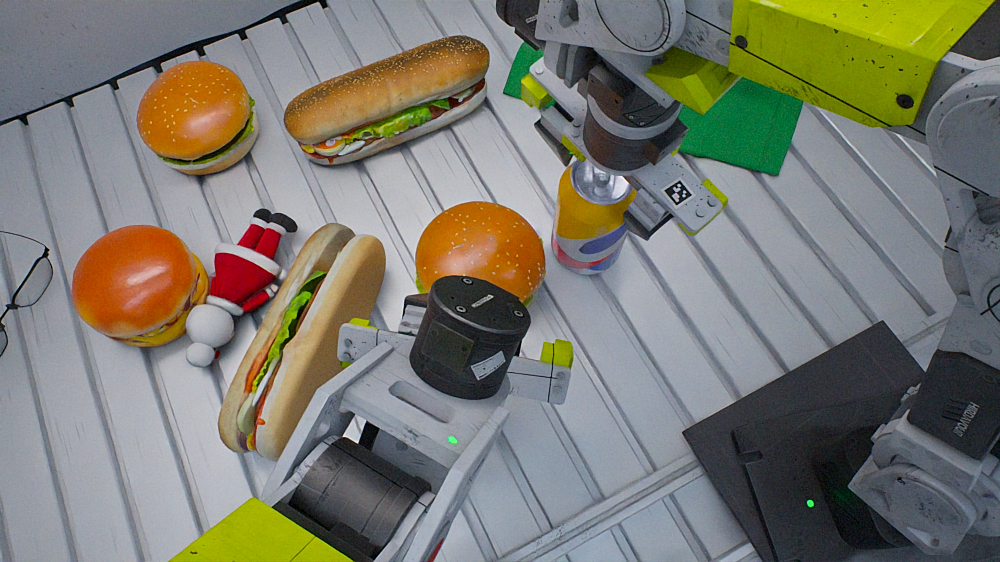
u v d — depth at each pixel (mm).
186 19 726
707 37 288
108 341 612
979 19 226
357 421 585
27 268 645
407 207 661
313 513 298
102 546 541
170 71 664
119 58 724
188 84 647
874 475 423
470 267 561
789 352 591
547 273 628
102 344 611
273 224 619
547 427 570
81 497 557
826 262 634
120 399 590
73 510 553
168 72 664
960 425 335
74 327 619
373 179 675
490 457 561
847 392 549
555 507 544
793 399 548
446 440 317
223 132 642
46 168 691
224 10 733
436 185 670
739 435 529
